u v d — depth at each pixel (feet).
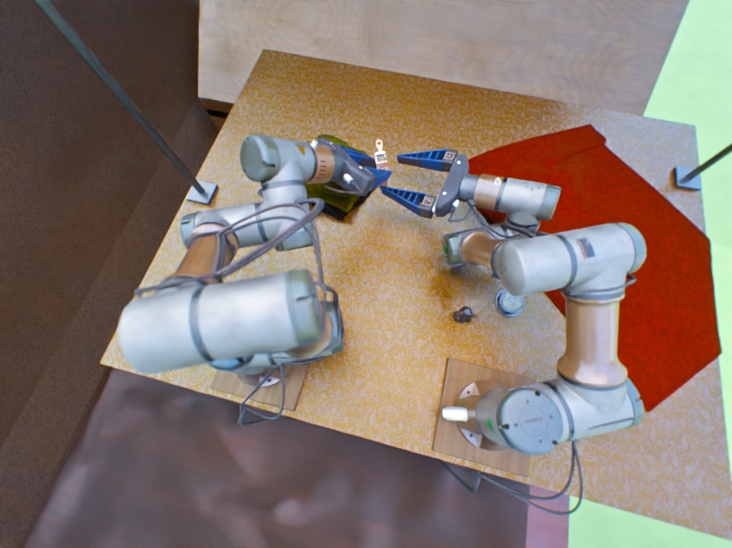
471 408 1.962
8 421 4.145
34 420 4.303
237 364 1.628
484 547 4.169
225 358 1.012
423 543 4.187
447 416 2.000
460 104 3.123
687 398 2.222
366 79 3.241
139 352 0.936
